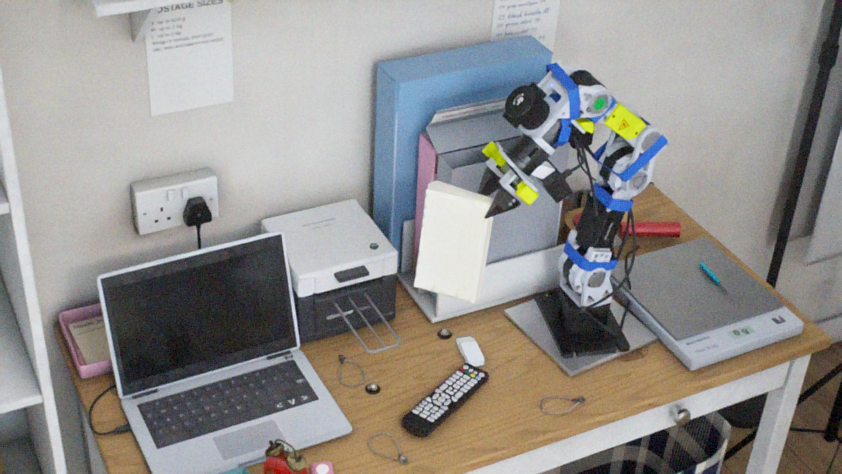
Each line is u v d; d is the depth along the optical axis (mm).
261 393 2029
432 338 2187
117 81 1995
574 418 2029
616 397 2077
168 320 2004
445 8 2215
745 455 3013
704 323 2200
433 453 1948
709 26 2542
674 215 2556
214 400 2010
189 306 2015
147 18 1841
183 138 2109
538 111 1875
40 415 1911
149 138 2078
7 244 1774
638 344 2181
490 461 1958
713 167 2784
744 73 2666
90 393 2027
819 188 2906
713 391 2193
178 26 1992
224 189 2204
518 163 1928
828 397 3205
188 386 2036
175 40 2002
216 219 2230
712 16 2531
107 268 2178
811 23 2681
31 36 1887
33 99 1944
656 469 2781
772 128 2807
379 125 2215
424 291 2270
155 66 2011
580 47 2411
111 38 1950
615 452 2788
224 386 2039
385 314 2206
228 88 2096
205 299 2025
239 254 2035
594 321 2176
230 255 2028
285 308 2096
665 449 2733
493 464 2009
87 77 1967
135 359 1993
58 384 2263
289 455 1808
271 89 2138
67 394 2285
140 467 1893
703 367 2151
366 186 2350
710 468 2461
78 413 2321
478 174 2104
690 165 2744
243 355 2081
